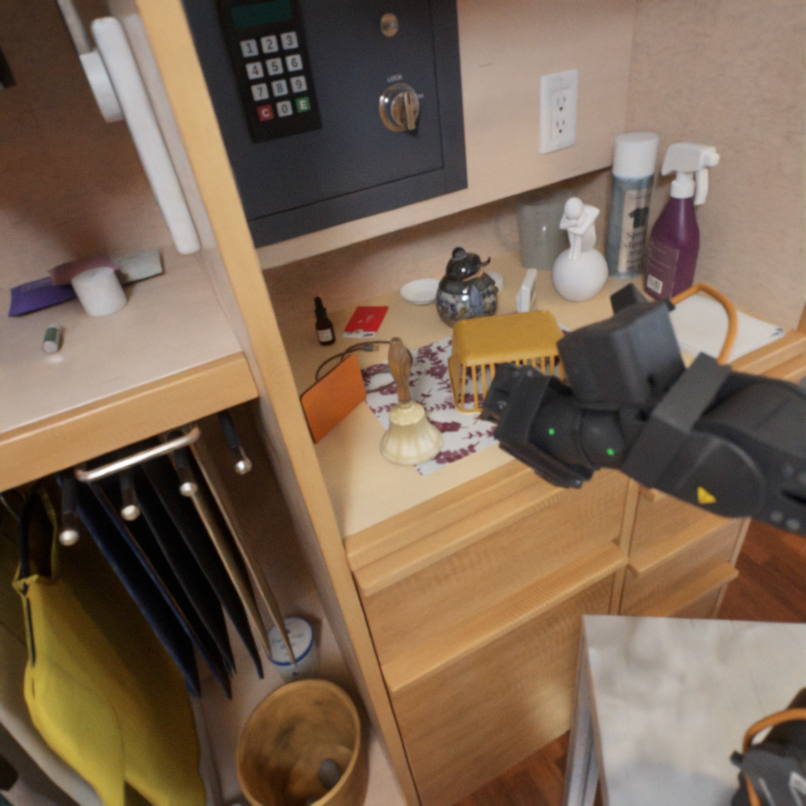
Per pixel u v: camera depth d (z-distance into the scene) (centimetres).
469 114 84.1
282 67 69.3
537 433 46.6
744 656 61.4
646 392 36.3
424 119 81.0
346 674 136.5
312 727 120.1
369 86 75.5
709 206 88.4
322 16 69.0
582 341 39.0
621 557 85.9
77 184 78.1
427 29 75.1
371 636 71.6
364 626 68.5
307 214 80.3
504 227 113.3
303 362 92.5
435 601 72.7
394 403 80.5
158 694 92.4
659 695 59.3
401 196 85.3
